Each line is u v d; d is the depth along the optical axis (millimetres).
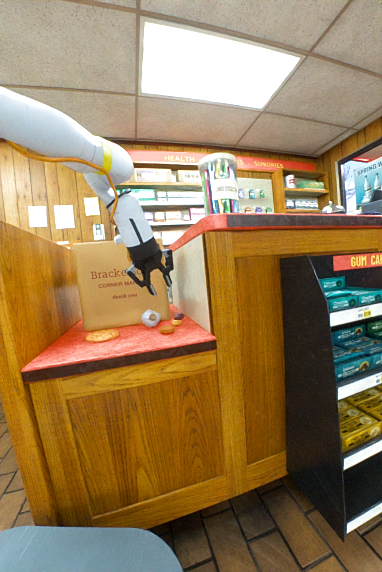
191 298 719
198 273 607
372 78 1614
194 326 633
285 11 1121
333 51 1378
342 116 2088
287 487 683
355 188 2560
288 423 602
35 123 255
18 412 429
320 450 487
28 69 1317
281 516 597
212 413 554
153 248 515
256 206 2729
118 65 1382
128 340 548
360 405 551
